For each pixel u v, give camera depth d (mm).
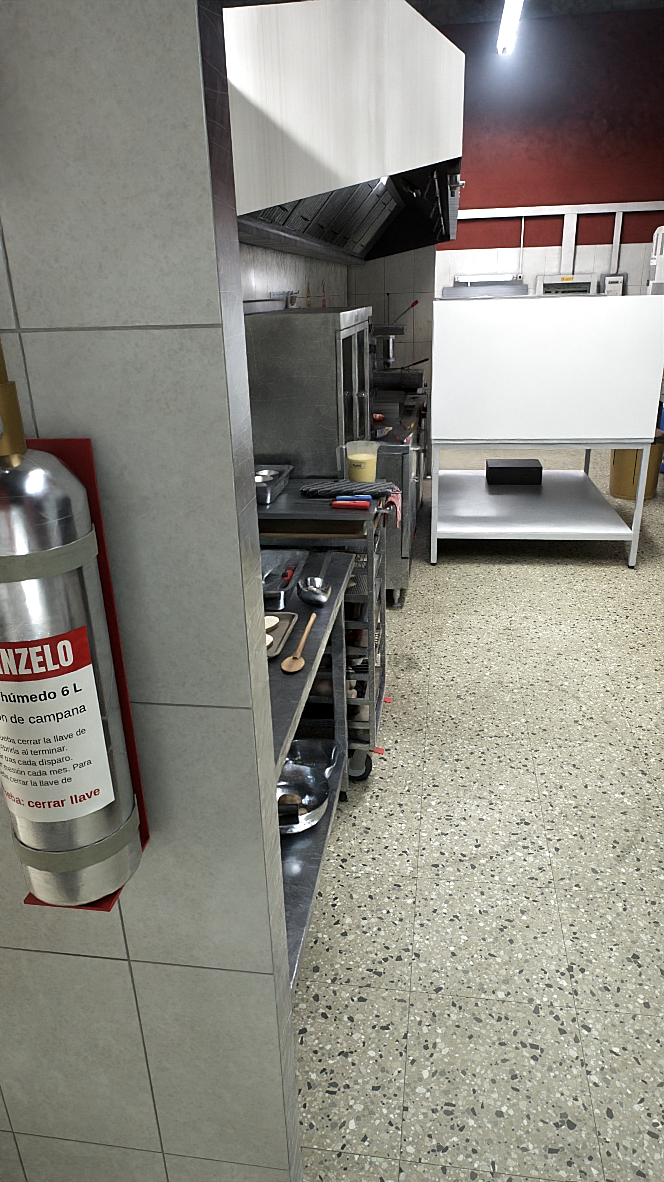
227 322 703
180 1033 1059
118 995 1048
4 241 688
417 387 6131
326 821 2199
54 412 742
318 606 1939
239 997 1015
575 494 5427
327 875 2276
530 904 2146
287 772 2304
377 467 3870
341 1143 1558
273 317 2579
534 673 3424
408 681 3388
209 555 776
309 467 2759
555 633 3811
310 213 3585
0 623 679
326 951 2013
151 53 615
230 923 966
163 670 837
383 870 2288
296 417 2696
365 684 2743
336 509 2348
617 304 4086
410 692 3295
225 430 725
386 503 2408
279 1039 1037
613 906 2130
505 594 4313
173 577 792
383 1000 1869
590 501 5241
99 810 779
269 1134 1115
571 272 7962
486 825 2466
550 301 4122
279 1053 1047
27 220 678
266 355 2630
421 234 6268
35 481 658
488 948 2007
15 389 669
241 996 1014
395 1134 1572
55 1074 1134
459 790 2642
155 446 741
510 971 1938
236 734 855
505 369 4283
